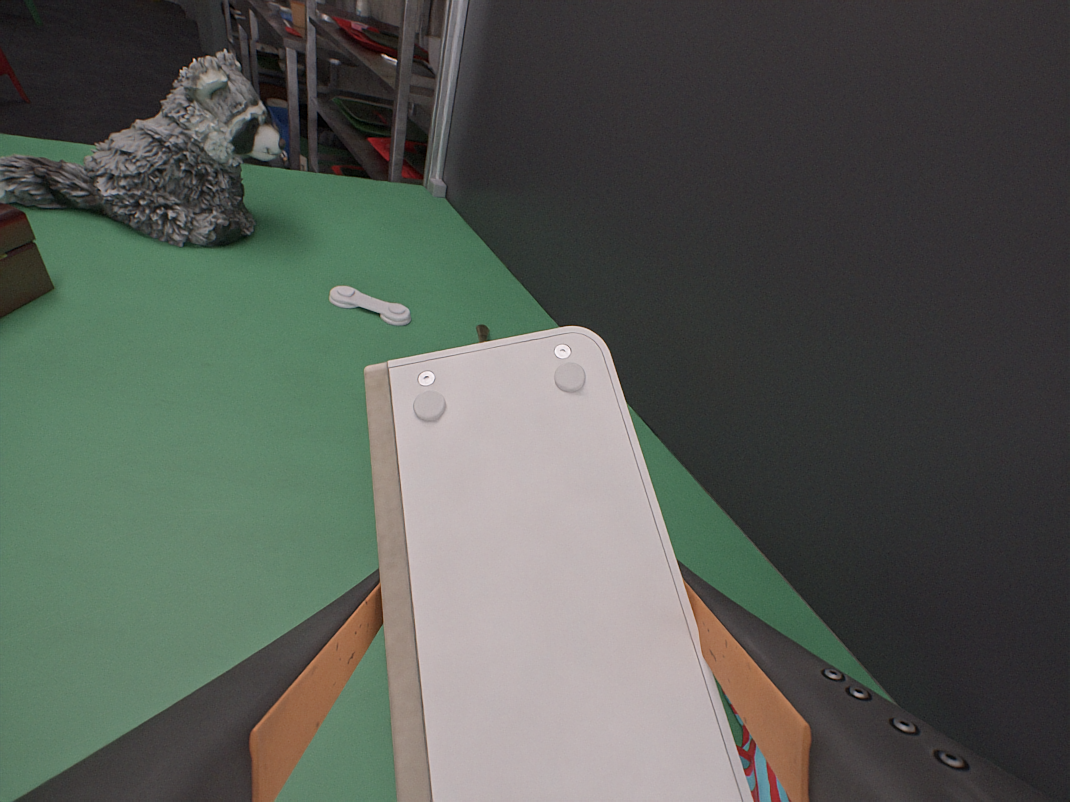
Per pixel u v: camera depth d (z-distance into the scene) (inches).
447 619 4.78
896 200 13.92
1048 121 11.29
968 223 12.70
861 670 16.52
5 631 10.65
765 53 16.39
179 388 16.96
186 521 13.58
